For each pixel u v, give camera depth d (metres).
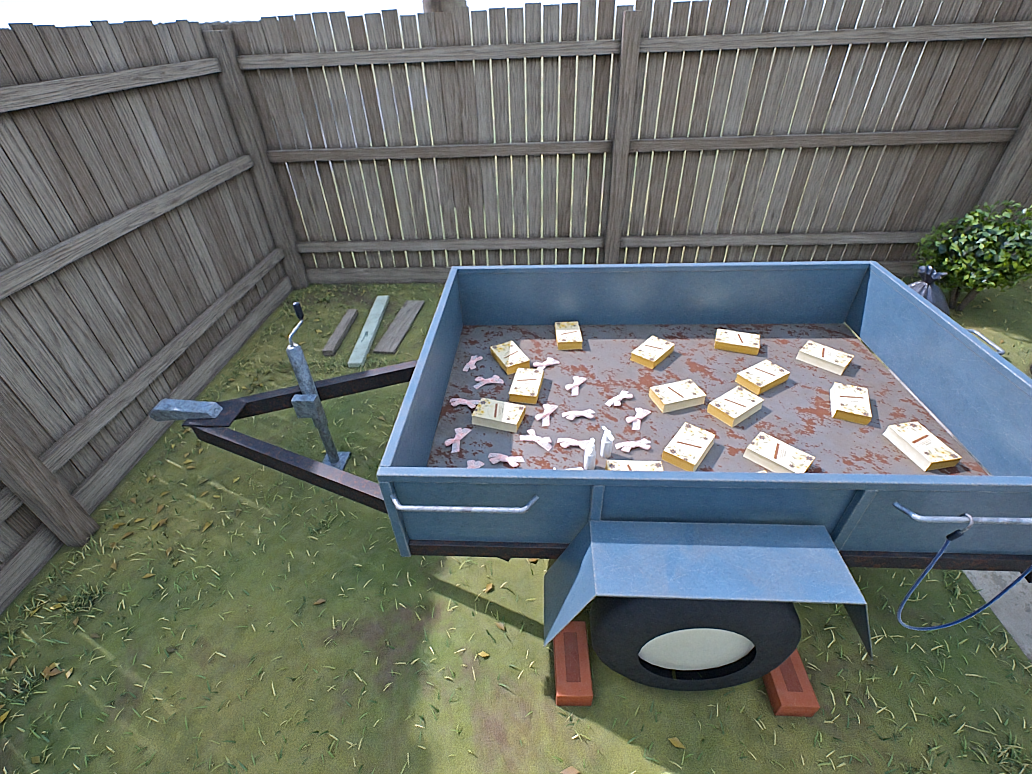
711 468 1.597
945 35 2.782
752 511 1.268
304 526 2.076
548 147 3.254
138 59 2.455
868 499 1.184
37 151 1.967
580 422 1.799
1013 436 1.458
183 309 2.768
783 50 2.904
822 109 3.076
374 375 2.196
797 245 3.610
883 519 1.259
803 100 3.052
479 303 2.317
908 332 1.879
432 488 1.282
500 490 1.272
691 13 2.822
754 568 1.163
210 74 2.985
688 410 1.830
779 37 2.830
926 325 1.791
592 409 1.855
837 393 1.812
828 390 1.891
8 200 1.862
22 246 1.912
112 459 2.287
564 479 1.200
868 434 1.693
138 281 2.460
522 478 1.207
